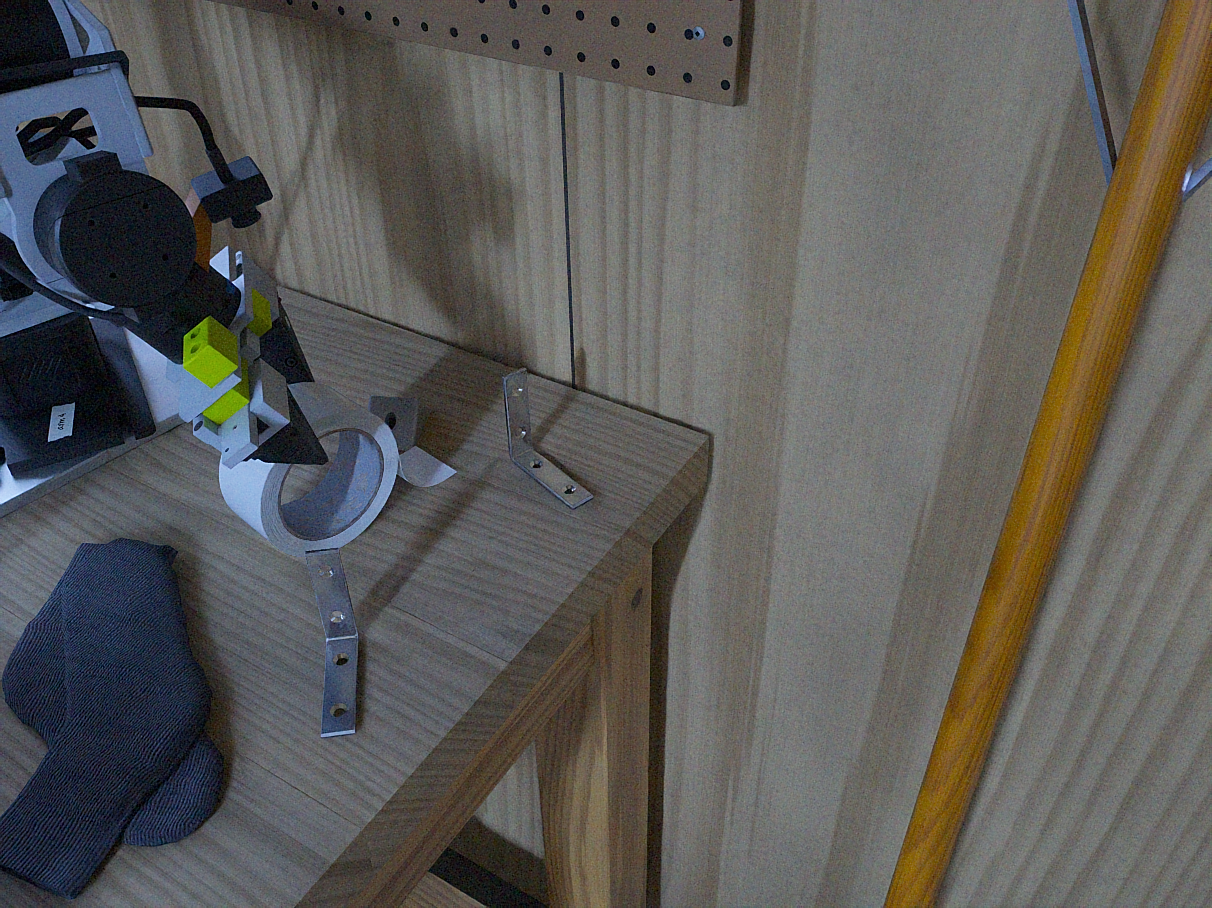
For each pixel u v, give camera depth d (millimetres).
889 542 791
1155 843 811
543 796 1039
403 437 807
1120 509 675
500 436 818
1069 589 728
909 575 798
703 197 715
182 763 580
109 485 779
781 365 755
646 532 767
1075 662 759
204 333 569
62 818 551
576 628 714
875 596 828
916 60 592
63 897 529
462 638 659
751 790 1058
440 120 801
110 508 759
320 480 780
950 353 679
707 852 1166
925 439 725
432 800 614
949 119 600
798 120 649
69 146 515
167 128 983
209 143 570
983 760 563
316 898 540
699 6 617
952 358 680
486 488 770
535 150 769
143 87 969
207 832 557
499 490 768
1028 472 481
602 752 935
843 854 1034
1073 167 579
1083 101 558
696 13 620
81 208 472
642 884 1175
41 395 815
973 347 668
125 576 681
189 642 653
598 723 913
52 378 812
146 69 953
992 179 605
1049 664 772
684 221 733
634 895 1162
